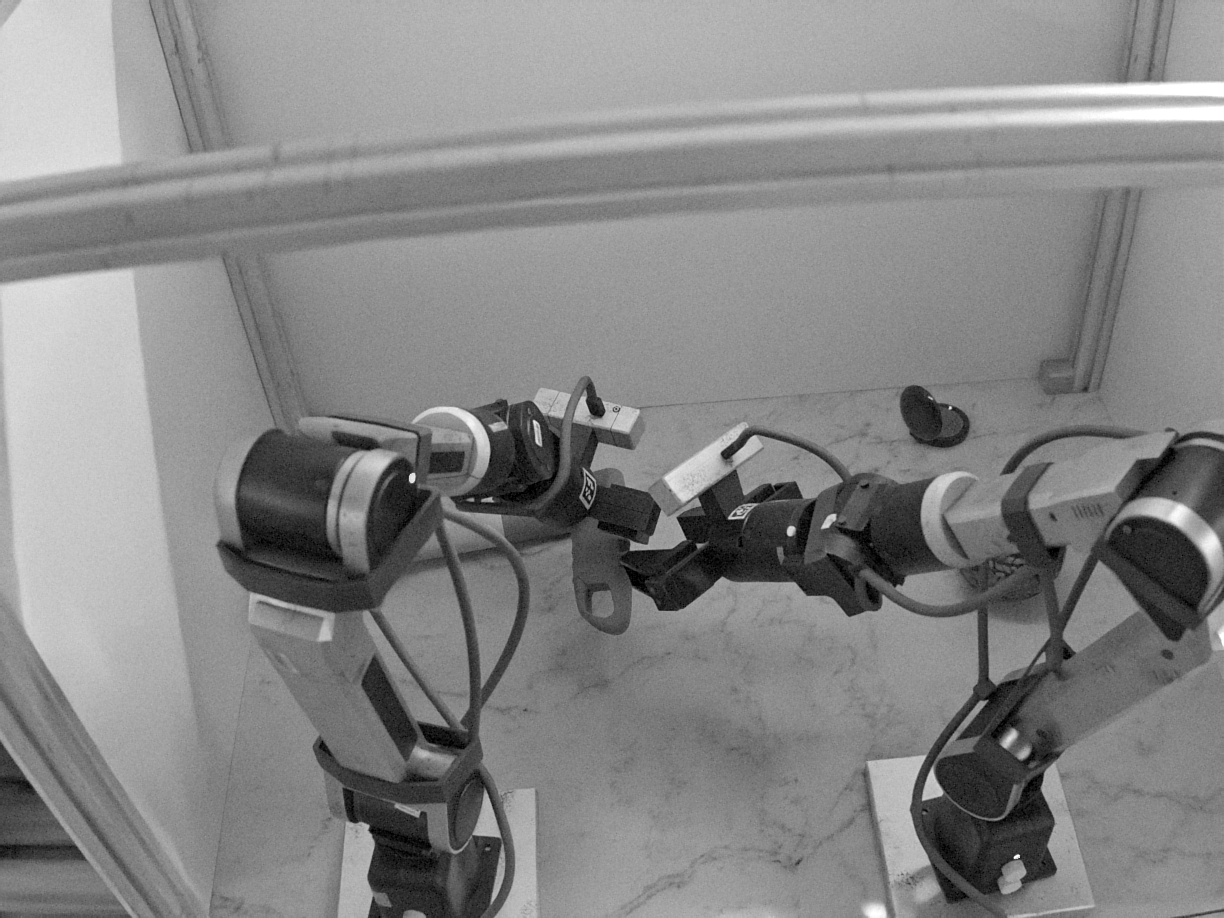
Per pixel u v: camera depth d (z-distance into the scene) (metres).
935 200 1.189
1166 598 0.624
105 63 0.895
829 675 1.097
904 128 0.441
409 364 1.308
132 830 0.785
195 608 1.026
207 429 1.097
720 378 1.334
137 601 0.902
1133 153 0.454
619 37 1.067
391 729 0.775
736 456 0.943
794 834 0.990
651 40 1.070
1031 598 1.136
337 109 1.104
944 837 0.933
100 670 0.823
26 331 0.751
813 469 1.275
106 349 0.880
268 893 0.983
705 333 1.293
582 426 1.035
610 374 1.326
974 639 1.109
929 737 1.042
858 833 0.985
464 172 0.447
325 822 1.029
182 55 1.034
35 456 0.754
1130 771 0.997
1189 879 0.920
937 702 1.066
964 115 0.445
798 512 0.877
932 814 0.967
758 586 1.174
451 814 0.843
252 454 0.677
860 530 0.814
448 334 1.283
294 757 1.077
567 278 1.241
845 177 0.454
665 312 1.273
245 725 1.104
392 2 1.036
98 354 0.865
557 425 1.053
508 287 1.246
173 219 0.454
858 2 1.048
